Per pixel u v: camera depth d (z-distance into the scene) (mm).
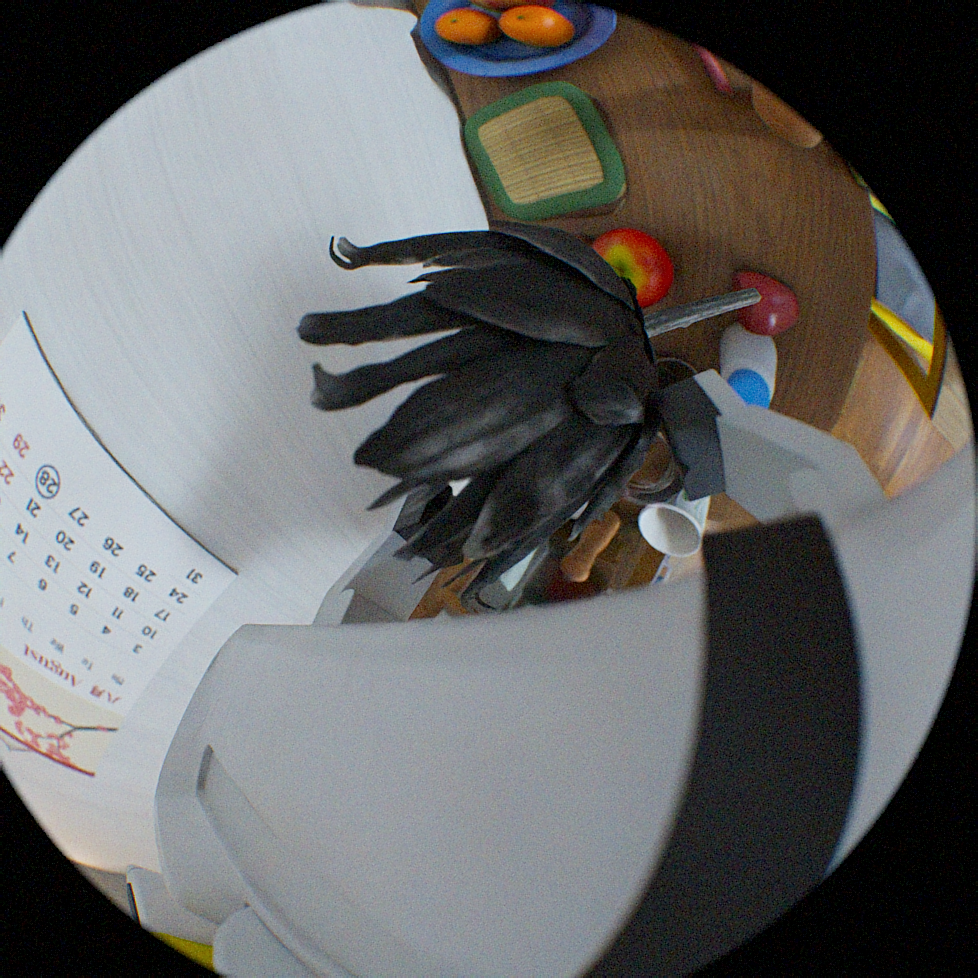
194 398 186
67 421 102
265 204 143
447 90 141
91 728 135
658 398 51
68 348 83
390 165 184
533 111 132
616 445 57
